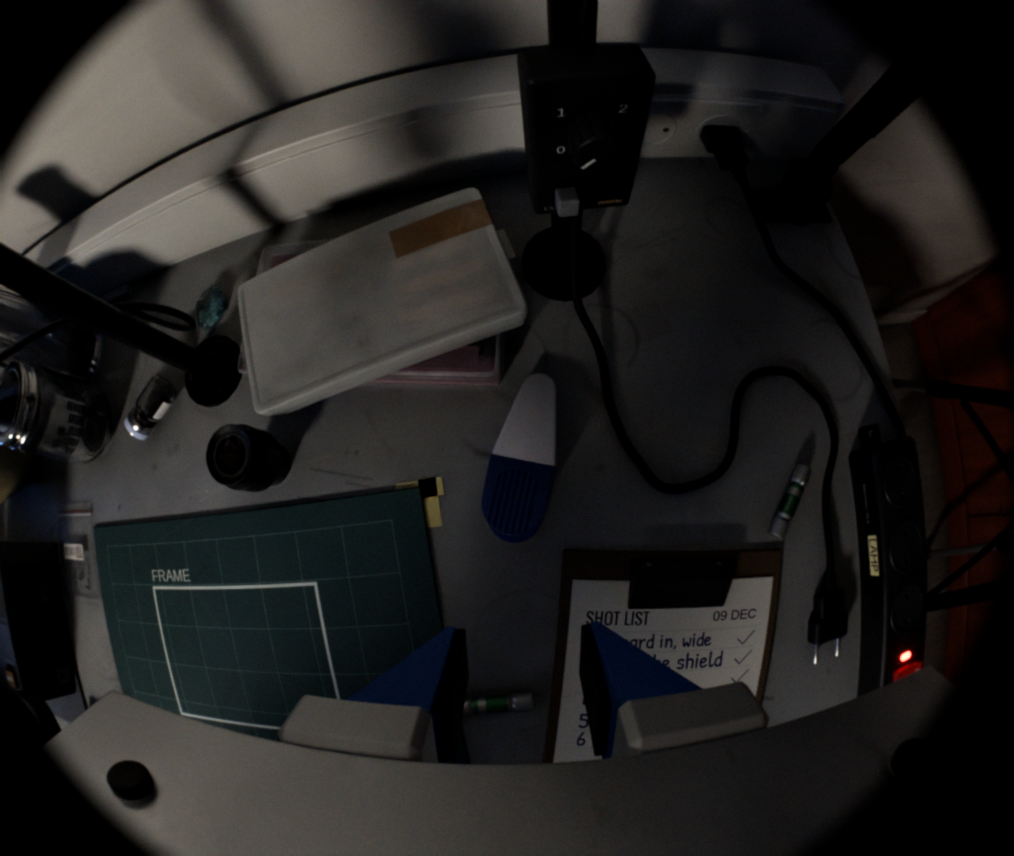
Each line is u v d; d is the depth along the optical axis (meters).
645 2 0.241
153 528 0.341
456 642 0.096
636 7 0.247
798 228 0.324
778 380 0.307
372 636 0.307
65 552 0.348
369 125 0.285
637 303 0.329
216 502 0.340
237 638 0.317
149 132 0.284
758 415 0.305
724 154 0.287
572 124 0.154
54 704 0.323
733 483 0.299
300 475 0.336
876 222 0.533
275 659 0.311
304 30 0.242
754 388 0.308
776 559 0.282
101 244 0.315
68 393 0.303
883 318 0.961
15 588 0.287
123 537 0.344
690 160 0.345
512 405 0.306
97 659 0.330
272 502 0.335
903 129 0.318
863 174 0.422
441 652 0.089
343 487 0.330
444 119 0.288
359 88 0.288
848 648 0.263
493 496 0.276
